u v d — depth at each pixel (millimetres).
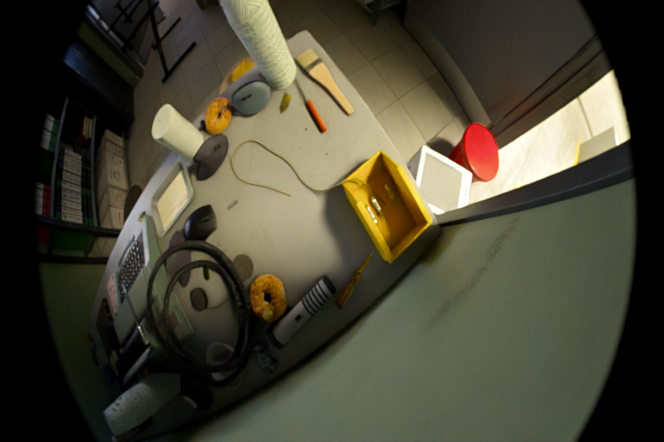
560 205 152
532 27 433
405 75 1311
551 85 529
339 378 295
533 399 61
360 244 472
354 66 1313
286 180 483
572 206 126
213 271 465
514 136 987
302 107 498
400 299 392
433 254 444
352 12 1364
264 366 403
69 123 454
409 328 281
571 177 136
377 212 469
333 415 218
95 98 686
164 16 1413
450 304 247
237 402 455
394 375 215
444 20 965
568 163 1284
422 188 834
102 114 864
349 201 479
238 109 474
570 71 352
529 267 156
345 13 1363
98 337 426
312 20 1355
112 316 443
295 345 453
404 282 449
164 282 418
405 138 1270
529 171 1263
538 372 72
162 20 1430
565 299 84
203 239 453
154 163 1266
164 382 367
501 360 114
